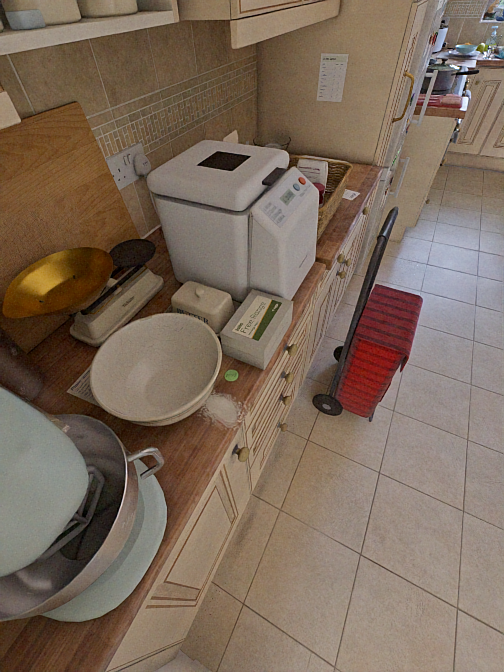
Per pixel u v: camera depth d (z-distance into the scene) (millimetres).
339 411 1490
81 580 316
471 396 1601
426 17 1238
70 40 492
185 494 518
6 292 616
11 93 609
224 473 731
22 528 243
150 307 823
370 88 1191
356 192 1200
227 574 1165
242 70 1240
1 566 241
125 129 858
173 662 891
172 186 648
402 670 987
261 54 1278
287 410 1348
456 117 1853
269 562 1184
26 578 393
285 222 638
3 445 250
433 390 1634
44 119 657
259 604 1106
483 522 1238
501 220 2679
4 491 235
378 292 1272
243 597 1120
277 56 1257
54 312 578
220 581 1153
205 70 1058
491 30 2987
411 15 1018
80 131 725
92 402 641
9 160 620
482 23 2983
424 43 1290
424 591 1109
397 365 1141
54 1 488
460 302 2050
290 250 673
